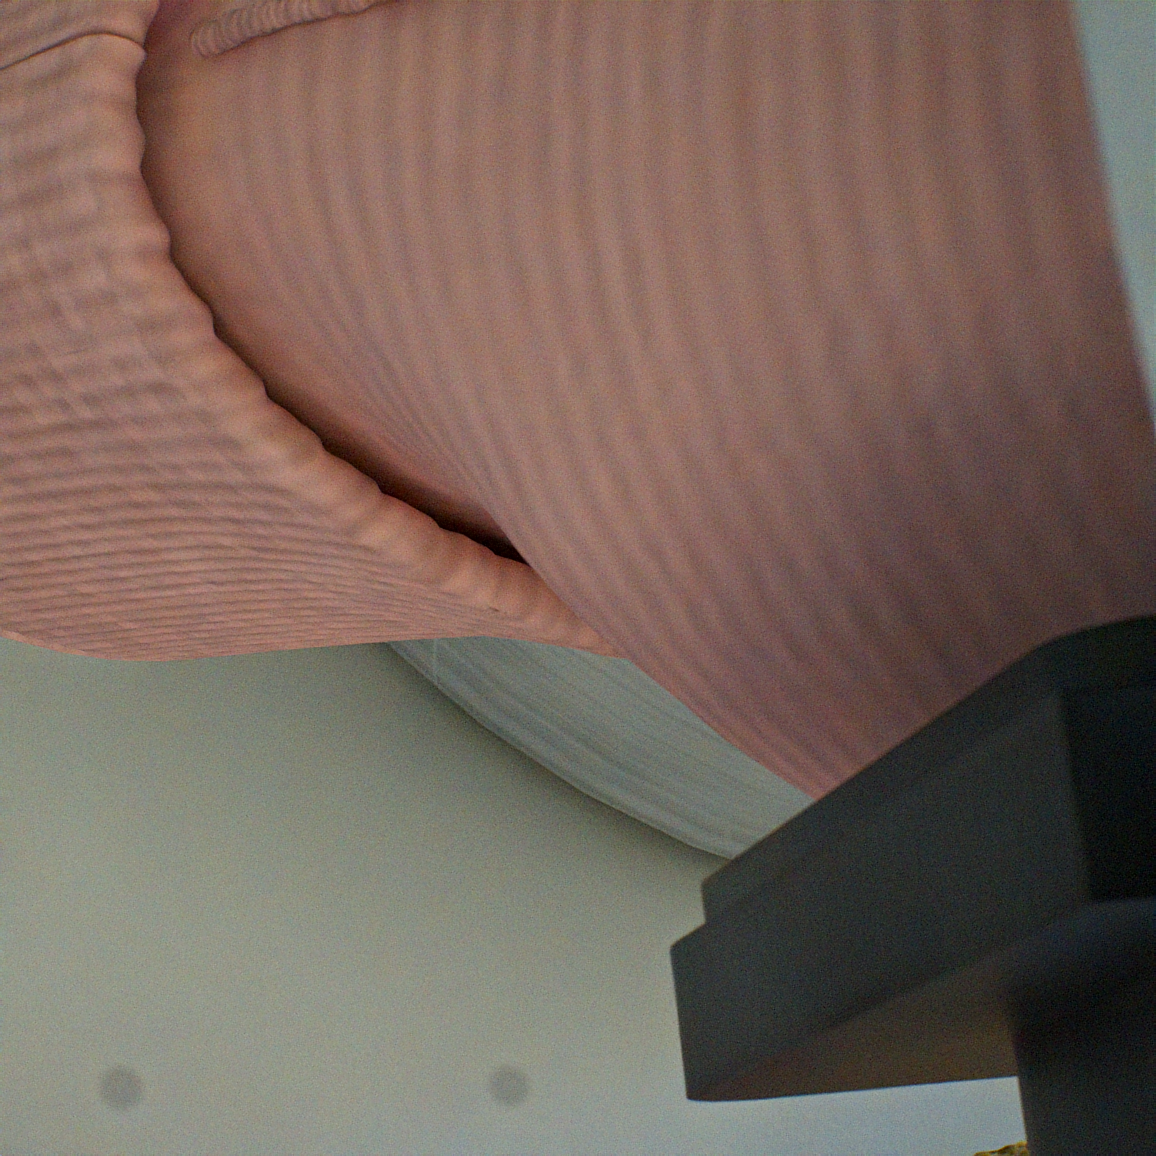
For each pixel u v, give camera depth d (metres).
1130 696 0.079
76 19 0.132
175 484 0.143
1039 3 0.102
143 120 0.134
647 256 0.114
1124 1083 0.096
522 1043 0.414
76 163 0.130
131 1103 0.395
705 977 0.109
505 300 0.120
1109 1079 0.098
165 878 0.408
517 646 0.404
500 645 0.406
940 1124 0.429
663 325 0.114
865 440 0.110
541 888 0.424
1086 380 0.104
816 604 0.117
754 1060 0.104
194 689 0.419
